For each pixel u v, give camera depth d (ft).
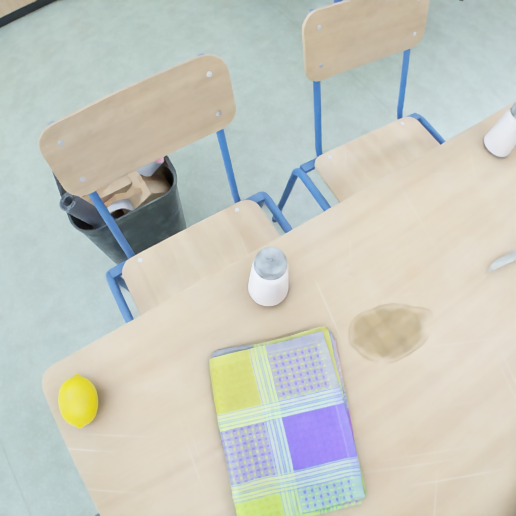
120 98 2.103
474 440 1.538
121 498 1.519
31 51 6.417
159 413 1.667
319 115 3.039
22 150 5.459
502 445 1.516
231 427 1.587
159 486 1.539
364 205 2.029
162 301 2.895
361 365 1.712
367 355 1.728
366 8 2.448
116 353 1.779
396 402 1.636
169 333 1.809
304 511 1.438
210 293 1.877
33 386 4.113
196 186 5.044
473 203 2.011
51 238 4.846
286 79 5.744
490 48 6.037
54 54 6.317
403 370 1.691
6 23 6.845
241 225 3.112
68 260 4.714
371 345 1.743
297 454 1.535
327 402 1.613
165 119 2.342
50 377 1.740
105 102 2.076
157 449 1.604
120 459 1.588
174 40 6.236
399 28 2.697
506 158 2.125
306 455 1.533
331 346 1.695
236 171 5.108
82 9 6.842
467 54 5.963
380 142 3.384
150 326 1.825
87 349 1.790
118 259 3.697
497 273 1.845
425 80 5.697
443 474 1.492
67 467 3.756
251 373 1.671
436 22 6.321
